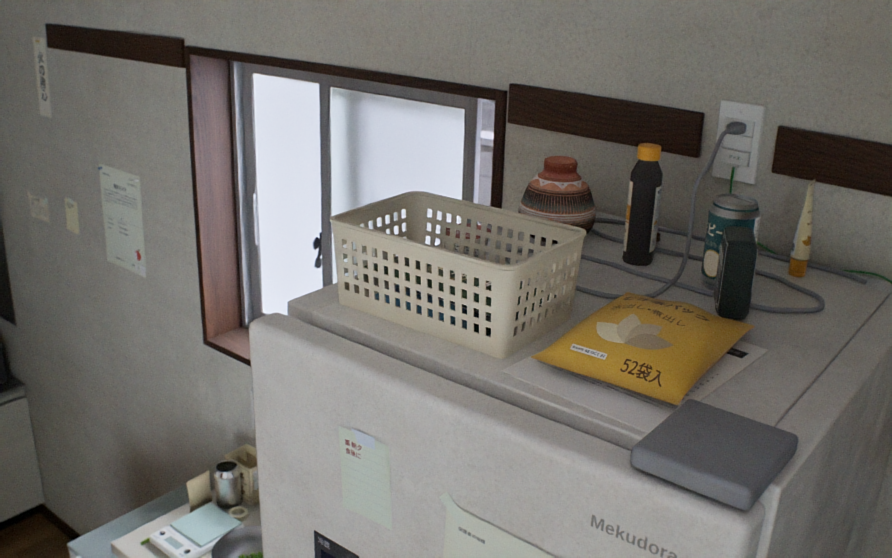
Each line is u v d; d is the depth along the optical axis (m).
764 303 1.139
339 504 1.042
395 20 1.714
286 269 2.348
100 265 2.706
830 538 1.037
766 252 1.315
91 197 2.637
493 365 0.962
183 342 2.506
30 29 2.635
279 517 1.132
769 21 1.264
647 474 0.775
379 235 1.024
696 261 1.283
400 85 1.735
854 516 1.152
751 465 0.741
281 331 1.040
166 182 2.356
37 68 2.662
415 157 1.928
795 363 0.977
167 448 2.730
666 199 1.447
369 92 1.962
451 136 1.850
